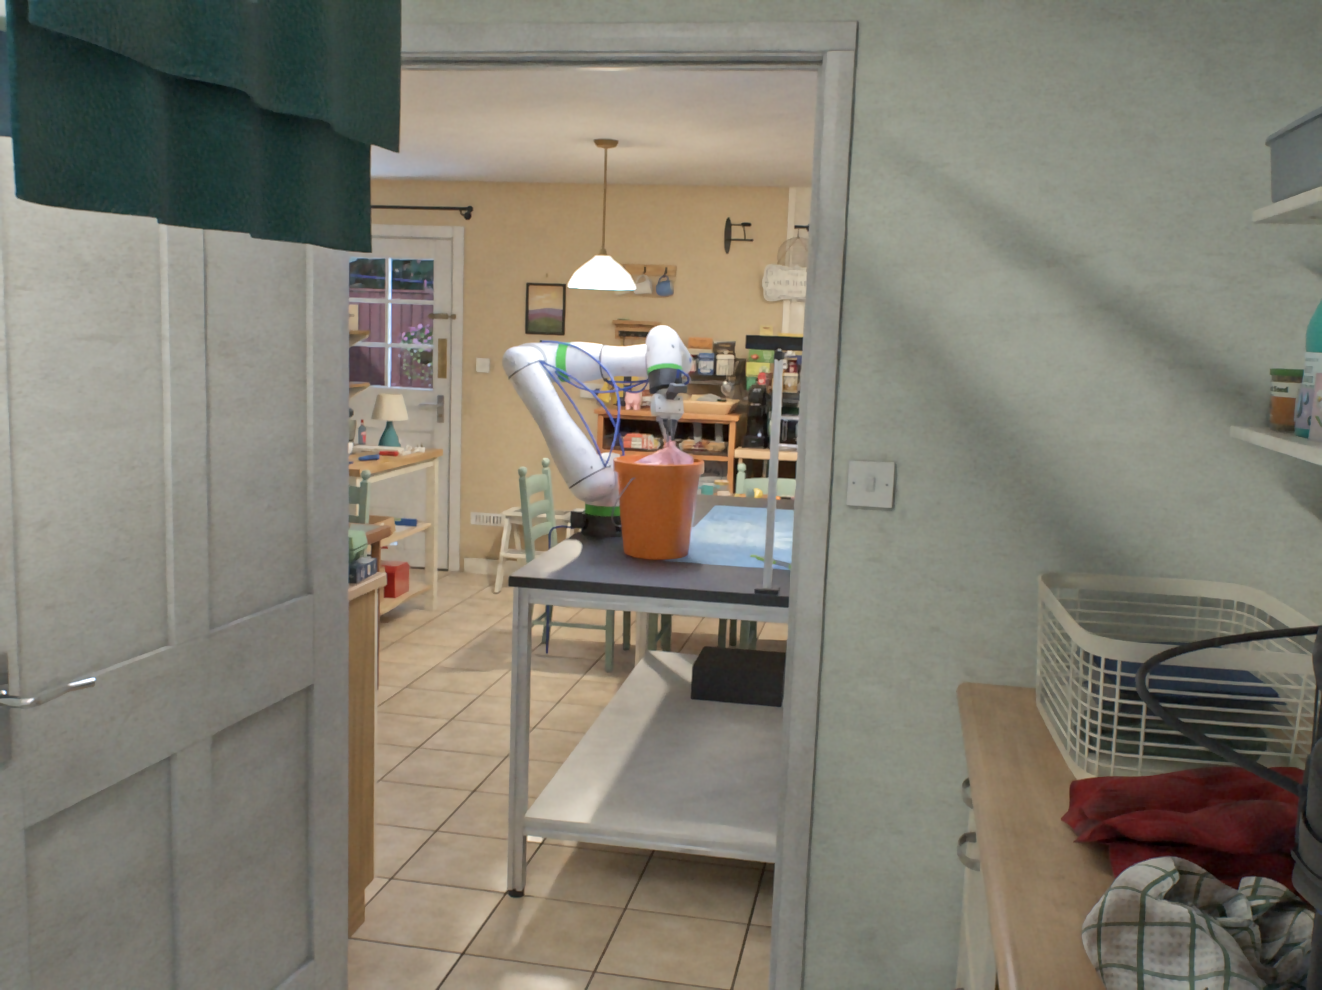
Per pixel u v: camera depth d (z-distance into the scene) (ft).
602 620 21.006
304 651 7.725
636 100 14.338
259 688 7.265
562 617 21.109
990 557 7.321
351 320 20.525
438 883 11.012
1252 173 6.778
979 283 7.125
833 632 7.559
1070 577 7.052
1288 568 7.016
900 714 7.549
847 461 7.404
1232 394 6.948
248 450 7.056
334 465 7.911
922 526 7.372
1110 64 6.839
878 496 7.366
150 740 6.329
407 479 24.560
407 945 9.914
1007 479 7.242
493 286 23.645
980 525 7.307
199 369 6.496
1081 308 7.038
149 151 2.559
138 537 6.190
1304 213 5.782
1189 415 7.006
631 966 9.716
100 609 5.960
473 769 13.826
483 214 23.493
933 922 7.685
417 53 7.566
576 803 11.005
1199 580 6.978
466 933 10.134
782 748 7.869
